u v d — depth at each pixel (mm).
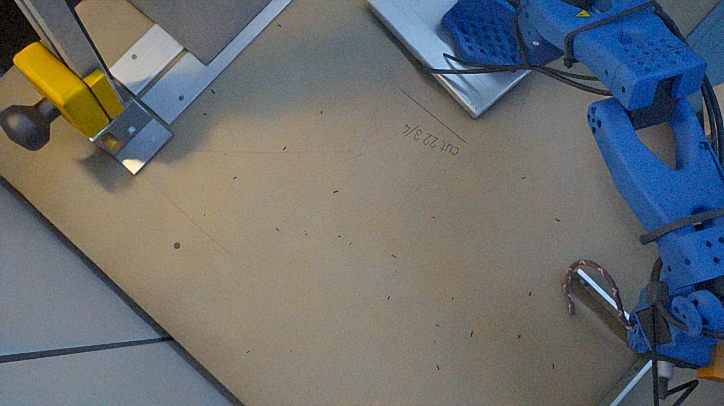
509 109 562
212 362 516
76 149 553
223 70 569
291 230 539
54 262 488
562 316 524
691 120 366
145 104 560
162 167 550
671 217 347
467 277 530
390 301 526
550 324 522
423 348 518
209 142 555
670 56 350
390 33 577
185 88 562
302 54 572
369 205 543
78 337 394
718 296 331
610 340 520
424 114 560
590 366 516
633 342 416
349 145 554
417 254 534
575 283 530
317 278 530
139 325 516
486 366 515
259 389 511
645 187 354
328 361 516
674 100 367
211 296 527
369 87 566
